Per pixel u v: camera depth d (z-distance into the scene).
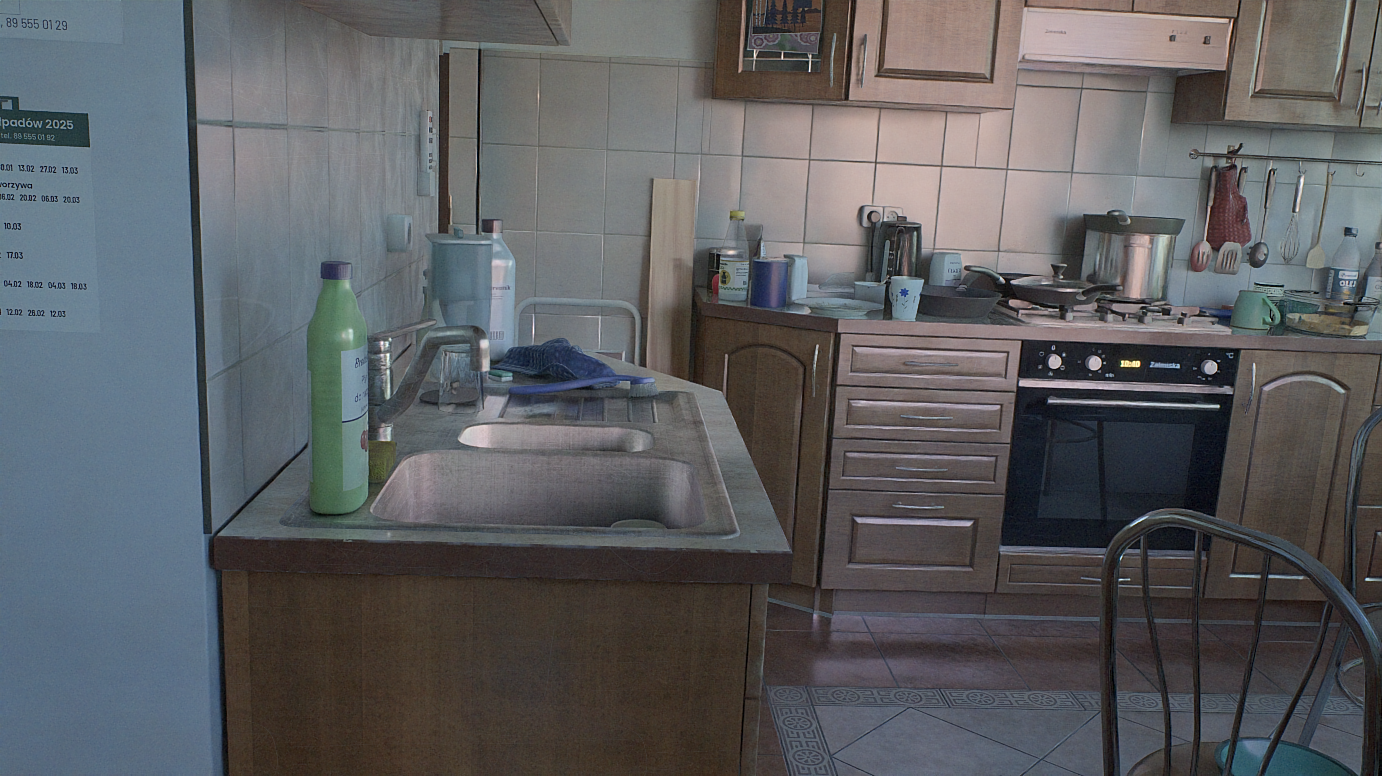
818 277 3.604
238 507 1.267
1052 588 3.247
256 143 1.285
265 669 1.244
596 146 3.482
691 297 3.594
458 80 3.380
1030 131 3.547
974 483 3.169
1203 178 3.609
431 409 1.817
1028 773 2.486
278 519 1.250
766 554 1.227
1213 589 3.276
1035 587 3.244
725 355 3.249
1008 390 3.120
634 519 1.546
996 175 3.569
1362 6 3.217
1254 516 3.237
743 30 3.286
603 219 3.529
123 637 1.206
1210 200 3.567
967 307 3.131
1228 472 3.205
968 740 2.615
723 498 1.392
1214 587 3.275
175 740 1.233
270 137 1.337
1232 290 3.688
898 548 3.197
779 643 3.084
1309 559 1.254
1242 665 3.090
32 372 1.144
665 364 3.541
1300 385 3.165
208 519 1.185
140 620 1.203
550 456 1.563
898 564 3.213
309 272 1.531
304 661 1.244
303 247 1.497
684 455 1.585
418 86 2.321
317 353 1.224
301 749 1.265
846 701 2.774
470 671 1.258
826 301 3.227
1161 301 3.390
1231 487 3.215
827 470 3.160
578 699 1.272
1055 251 3.629
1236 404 3.165
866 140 3.524
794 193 3.545
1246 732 2.718
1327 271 3.693
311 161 1.522
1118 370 3.123
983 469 3.163
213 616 1.228
